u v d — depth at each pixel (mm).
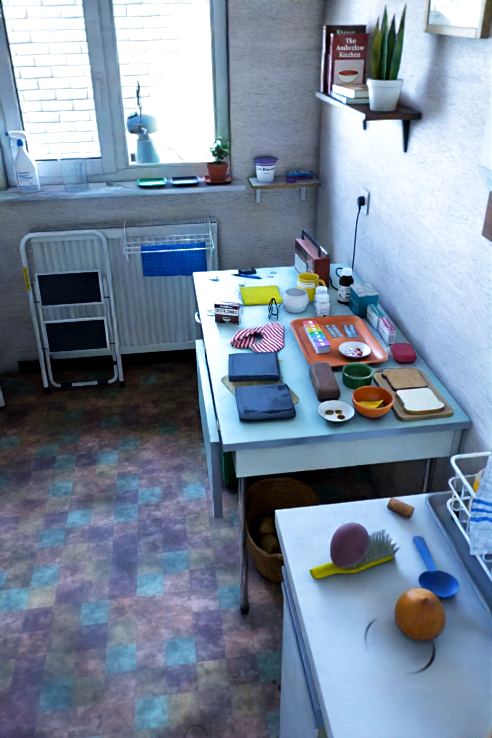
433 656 874
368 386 1677
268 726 1665
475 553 919
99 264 2951
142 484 2526
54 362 3296
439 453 1700
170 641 1895
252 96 2774
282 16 2628
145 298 3074
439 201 1702
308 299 2188
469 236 1550
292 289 2225
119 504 2425
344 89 1975
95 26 2590
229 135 2936
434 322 1800
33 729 1663
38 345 3022
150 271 2821
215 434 1625
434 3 1591
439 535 1076
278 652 1859
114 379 3178
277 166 2948
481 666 860
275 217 3074
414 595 889
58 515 2375
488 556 1028
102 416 2951
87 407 3020
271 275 2506
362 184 2344
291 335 2049
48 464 2643
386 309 2195
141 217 2981
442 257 1712
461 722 793
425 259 1827
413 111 1787
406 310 2008
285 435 1571
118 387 3176
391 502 1121
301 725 1162
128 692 1753
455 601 956
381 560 1017
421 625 864
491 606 942
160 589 2067
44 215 2912
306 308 2231
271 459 1627
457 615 934
